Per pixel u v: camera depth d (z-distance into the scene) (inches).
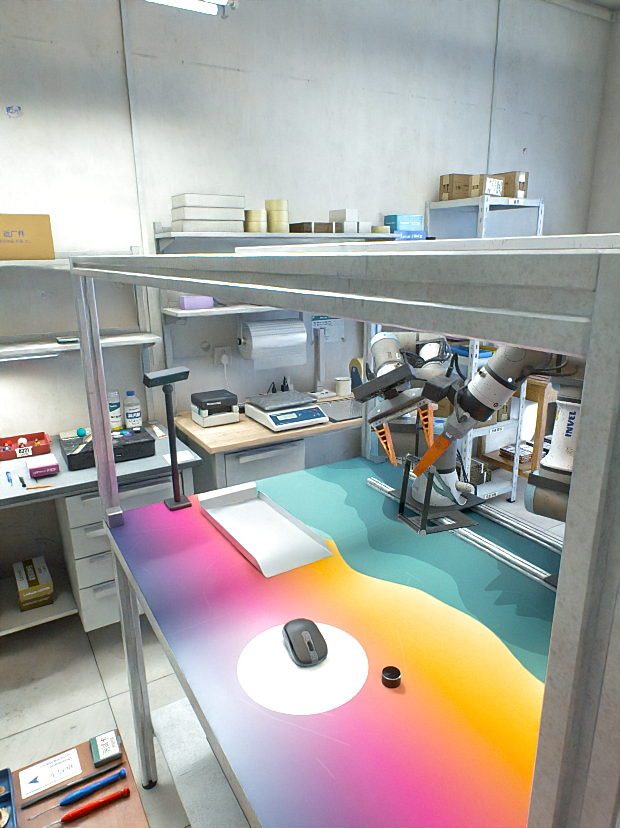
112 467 54.87
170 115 94.18
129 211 94.47
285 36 100.83
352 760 29.27
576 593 9.11
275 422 93.52
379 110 114.03
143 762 64.34
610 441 8.22
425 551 49.56
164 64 91.88
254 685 34.44
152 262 27.28
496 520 54.54
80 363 96.24
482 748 29.87
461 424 34.14
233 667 35.96
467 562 47.72
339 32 105.80
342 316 13.74
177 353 104.54
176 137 95.49
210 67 95.60
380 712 32.30
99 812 32.19
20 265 79.61
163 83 92.48
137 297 96.64
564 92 139.08
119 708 77.50
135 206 94.77
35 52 82.73
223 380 110.60
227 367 110.38
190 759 58.92
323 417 97.30
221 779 56.63
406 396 43.42
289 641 36.65
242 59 97.97
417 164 121.87
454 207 129.55
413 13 112.75
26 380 92.56
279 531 53.35
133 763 69.08
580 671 9.37
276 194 107.05
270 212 99.58
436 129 122.24
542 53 132.47
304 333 106.63
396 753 29.64
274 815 26.46
